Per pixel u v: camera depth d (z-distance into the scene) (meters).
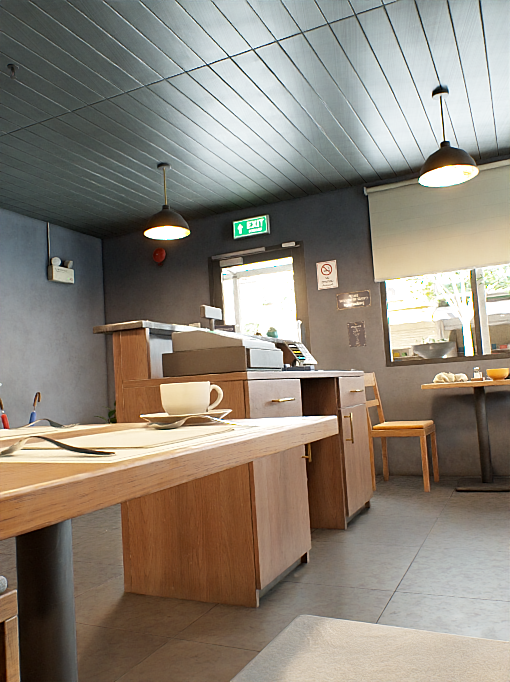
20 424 4.968
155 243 5.869
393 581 2.253
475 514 3.241
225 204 5.283
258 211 5.379
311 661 0.687
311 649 0.718
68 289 5.654
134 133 3.726
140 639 1.862
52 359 5.378
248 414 2.124
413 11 2.650
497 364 4.429
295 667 0.675
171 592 2.228
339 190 5.046
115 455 0.520
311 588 2.235
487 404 4.447
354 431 3.351
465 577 2.244
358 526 3.146
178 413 0.932
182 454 0.527
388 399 4.779
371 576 2.328
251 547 2.091
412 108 3.617
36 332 5.229
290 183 4.840
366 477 3.499
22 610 0.775
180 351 2.377
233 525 2.126
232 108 3.475
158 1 2.477
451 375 4.192
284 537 2.301
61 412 5.420
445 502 3.600
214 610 2.072
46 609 0.770
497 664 0.650
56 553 0.784
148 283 5.884
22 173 4.259
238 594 2.104
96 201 4.980
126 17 2.569
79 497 0.406
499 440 4.398
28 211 5.125
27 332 5.133
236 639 1.819
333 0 2.542
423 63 3.100
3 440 0.830
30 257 5.244
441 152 3.302
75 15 2.532
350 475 3.200
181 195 4.968
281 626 1.897
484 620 1.839
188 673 1.616
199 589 2.176
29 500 0.367
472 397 4.497
